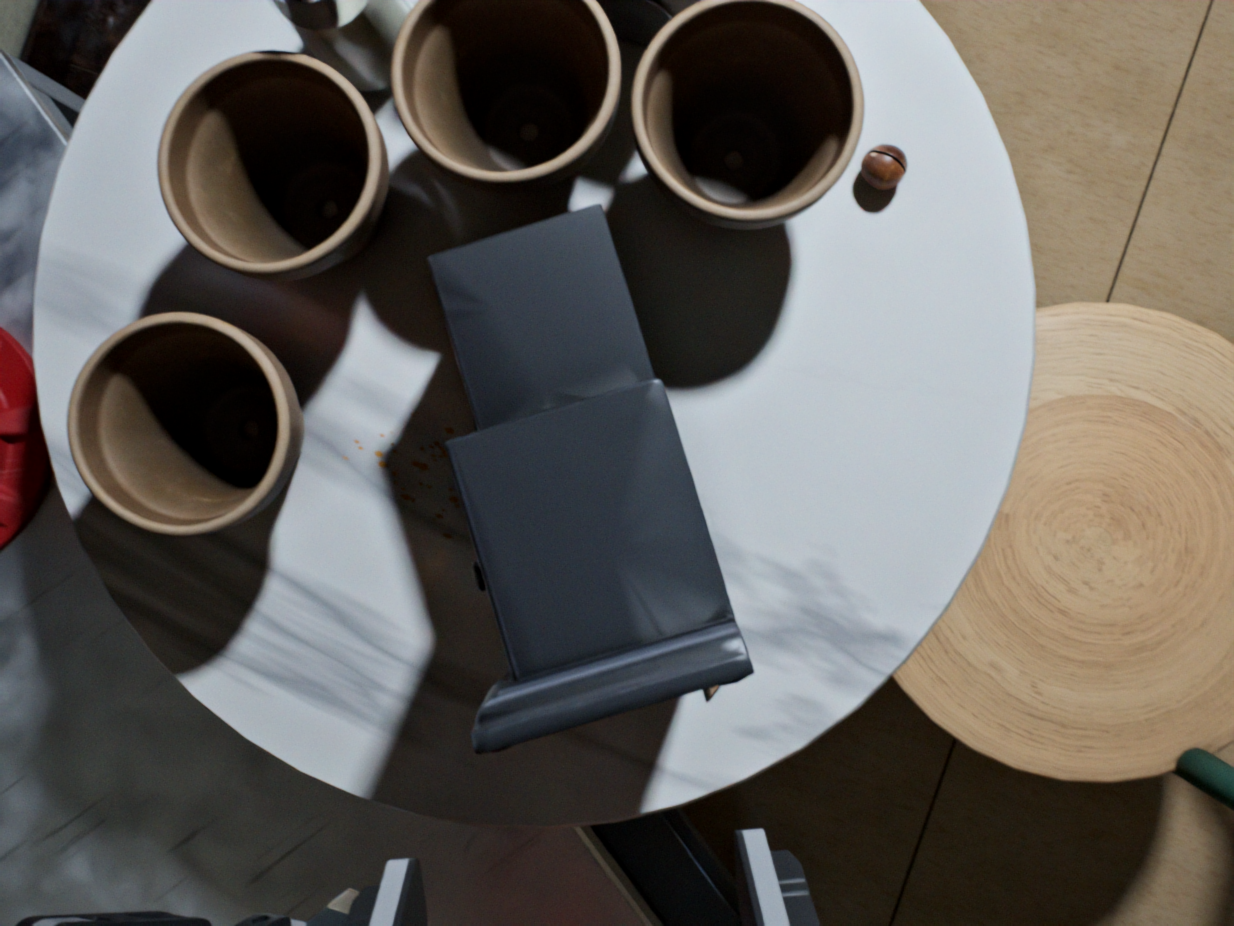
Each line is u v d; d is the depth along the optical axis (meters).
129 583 0.625
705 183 0.602
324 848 0.782
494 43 0.568
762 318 0.606
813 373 0.604
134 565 0.625
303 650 0.619
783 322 0.605
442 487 0.615
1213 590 0.846
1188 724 0.846
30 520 0.793
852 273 0.604
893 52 0.603
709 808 1.324
